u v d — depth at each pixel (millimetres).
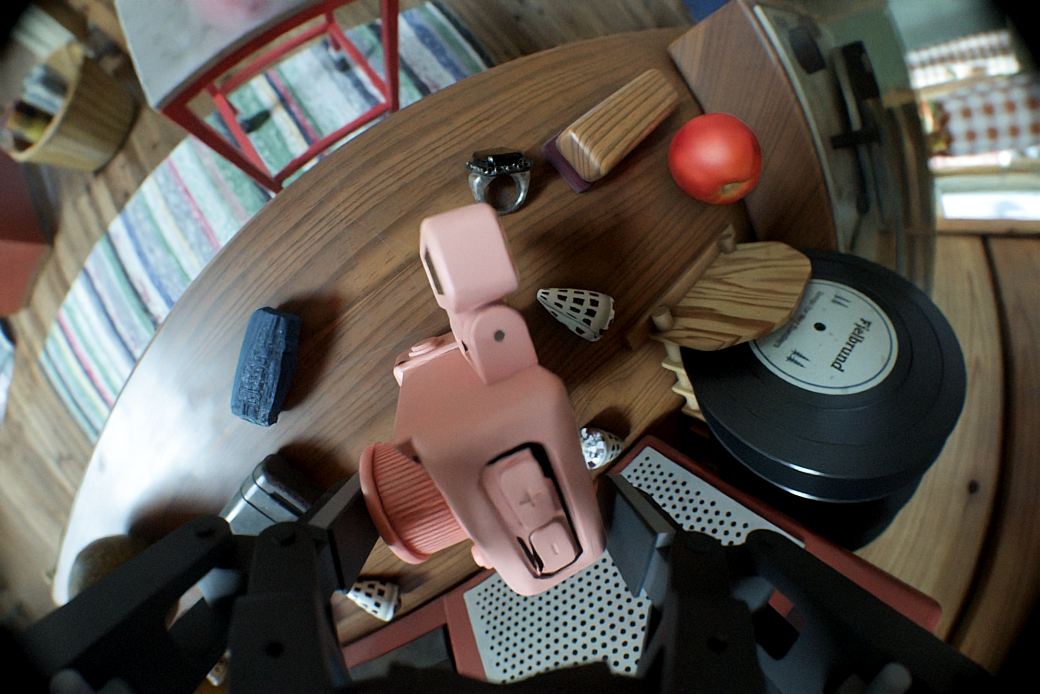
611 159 116
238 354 101
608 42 134
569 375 162
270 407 97
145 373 81
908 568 69
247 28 145
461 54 698
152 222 460
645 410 190
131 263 447
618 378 175
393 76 420
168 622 53
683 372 165
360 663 118
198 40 122
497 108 122
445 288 56
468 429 51
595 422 175
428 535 66
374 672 108
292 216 101
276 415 102
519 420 52
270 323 91
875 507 77
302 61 534
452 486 50
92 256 362
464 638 117
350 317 119
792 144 118
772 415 101
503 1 688
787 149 123
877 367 77
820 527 94
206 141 236
